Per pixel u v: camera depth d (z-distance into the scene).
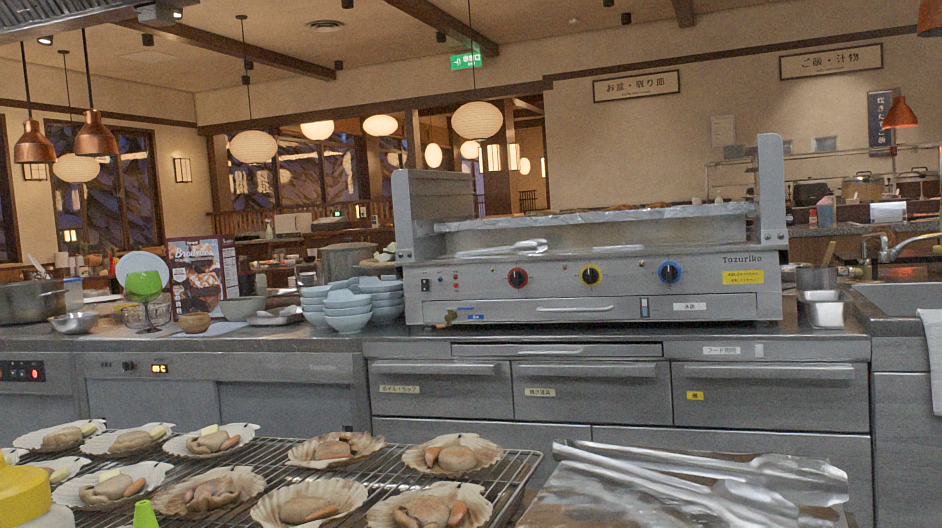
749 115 7.063
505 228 1.876
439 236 1.974
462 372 1.691
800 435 1.479
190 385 2.010
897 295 1.867
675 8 6.418
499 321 1.748
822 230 3.770
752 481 0.527
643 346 1.561
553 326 1.759
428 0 6.034
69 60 7.188
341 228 8.385
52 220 7.312
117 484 0.645
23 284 2.618
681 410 1.557
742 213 1.669
